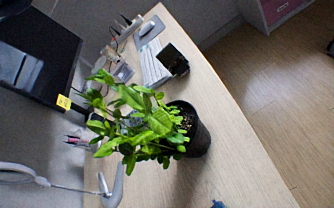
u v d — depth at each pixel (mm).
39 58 569
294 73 1016
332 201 676
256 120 1064
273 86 1079
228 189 343
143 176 504
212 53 1572
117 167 579
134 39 977
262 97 1100
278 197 279
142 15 1304
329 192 692
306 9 1138
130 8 1242
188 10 1345
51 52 639
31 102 714
